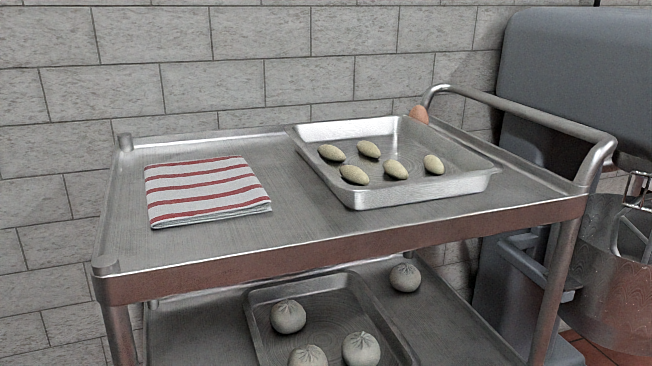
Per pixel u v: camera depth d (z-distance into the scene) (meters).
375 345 0.815
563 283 0.694
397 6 0.980
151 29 0.838
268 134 0.918
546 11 0.964
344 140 0.886
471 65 1.099
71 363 1.038
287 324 0.878
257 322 0.922
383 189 0.593
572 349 1.408
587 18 0.862
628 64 0.779
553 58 0.925
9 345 0.973
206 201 0.628
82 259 0.956
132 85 0.863
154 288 0.463
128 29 0.825
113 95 0.858
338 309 0.962
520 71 1.014
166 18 0.840
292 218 0.598
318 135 0.872
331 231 0.568
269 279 1.052
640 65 0.759
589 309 0.910
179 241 0.541
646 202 1.073
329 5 0.931
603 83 0.827
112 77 0.846
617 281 0.855
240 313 0.952
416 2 0.992
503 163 0.792
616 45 0.795
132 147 0.826
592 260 0.881
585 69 0.858
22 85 0.803
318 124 0.866
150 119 0.897
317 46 0.954
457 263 1.338
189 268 0.468
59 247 0.931
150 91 0.877
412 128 0.887
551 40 0.924
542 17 0.954
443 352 0.859
